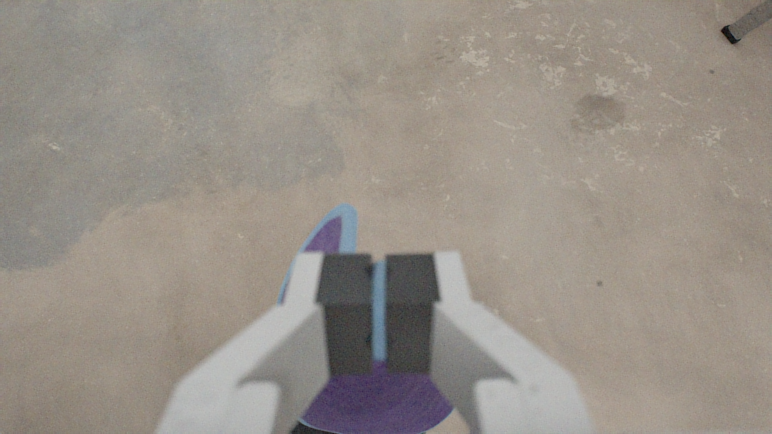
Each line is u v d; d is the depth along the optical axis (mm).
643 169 1634
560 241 1528
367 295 82
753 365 1409
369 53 1771
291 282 84
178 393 63
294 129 1643
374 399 164
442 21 1838
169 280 1439
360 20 1826
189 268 1454
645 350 1413
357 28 1811
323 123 1656
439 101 1705
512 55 1791
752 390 1383
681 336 1432
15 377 1326
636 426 1337
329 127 1651
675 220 1569
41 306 1398
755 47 1845
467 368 76
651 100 1739
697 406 1362
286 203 1542
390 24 1824
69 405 1305
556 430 59
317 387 86
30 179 1541
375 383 144
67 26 1766
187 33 1774
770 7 1673
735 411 1361
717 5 1916
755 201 1605
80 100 1654
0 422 1285
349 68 1743
